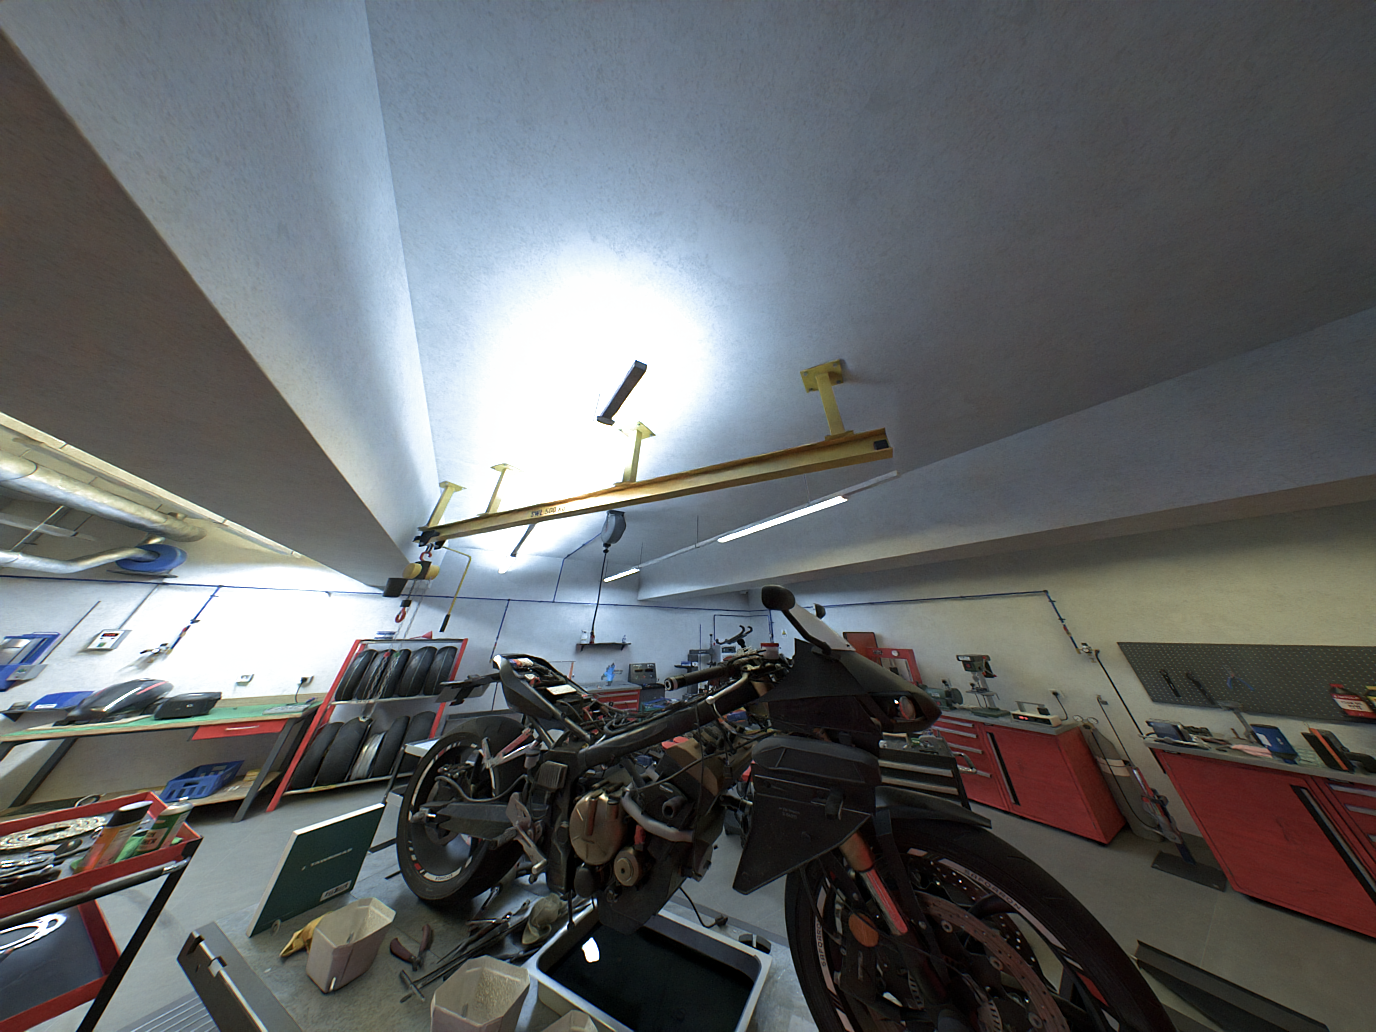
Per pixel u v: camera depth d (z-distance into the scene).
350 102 0.648
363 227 0.803
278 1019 0.748
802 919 0.697
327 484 1.197
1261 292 1.104
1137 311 1.172
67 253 0.464
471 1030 0.665
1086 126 0.747
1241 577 2.460
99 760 2.646
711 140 0.772
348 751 2.931
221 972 0.851
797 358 1.384
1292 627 2.255
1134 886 1.927
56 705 2.544
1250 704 2.282
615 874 0.803
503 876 1.061
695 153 0.793
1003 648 3.411
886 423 1.808
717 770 0.822
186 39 0.401
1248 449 1.266
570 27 0.629
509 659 1.437
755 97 0.709
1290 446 1.198
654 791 0.825
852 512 2.624
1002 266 1.032
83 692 2.671
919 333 1.264
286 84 0.526
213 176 0.476
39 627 2.765
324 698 3.356
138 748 2.751
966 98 0.709
